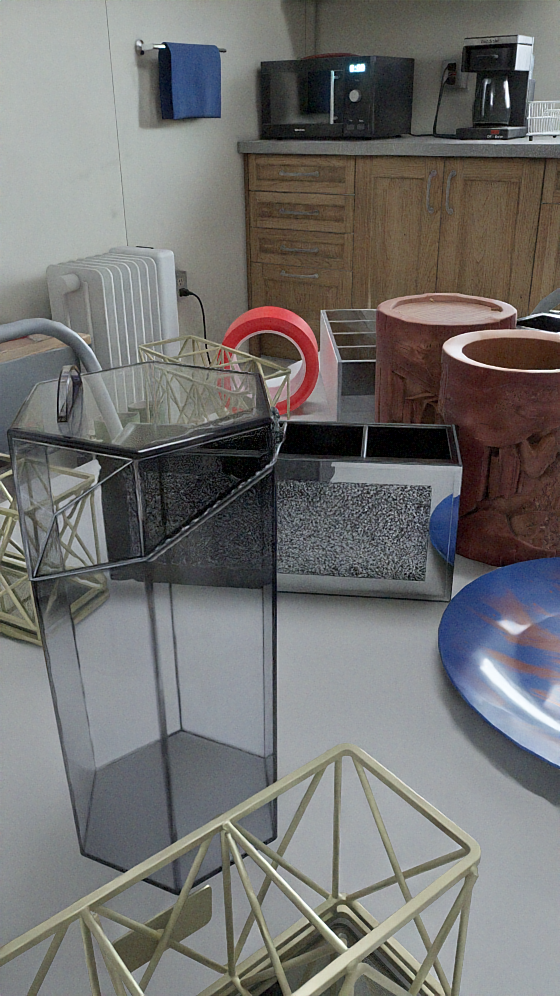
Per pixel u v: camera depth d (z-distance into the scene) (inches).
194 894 11.33
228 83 123.86
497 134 116.13
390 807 15.74
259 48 128.23
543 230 109.73
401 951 12.45
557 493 22.86
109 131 106.20
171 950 13.16
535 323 34.30
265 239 134.51
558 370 21.48
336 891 13.16
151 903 13.94
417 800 11.02
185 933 11.50
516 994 12.40
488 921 13.51
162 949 10.96
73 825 15.49
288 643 20.59
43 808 15.88
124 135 108.53
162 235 119.06
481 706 17.35
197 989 12.57
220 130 124.73
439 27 128.89
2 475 21.17
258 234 134.54
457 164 112.77
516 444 22.37
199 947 13.19
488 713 17.14
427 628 21.05
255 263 136.93
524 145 105.69
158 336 106.34
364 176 120.80
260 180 130.70
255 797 11.12
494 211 112.39
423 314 28.14
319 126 125.79
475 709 17.11
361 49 136.86
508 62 112.68
